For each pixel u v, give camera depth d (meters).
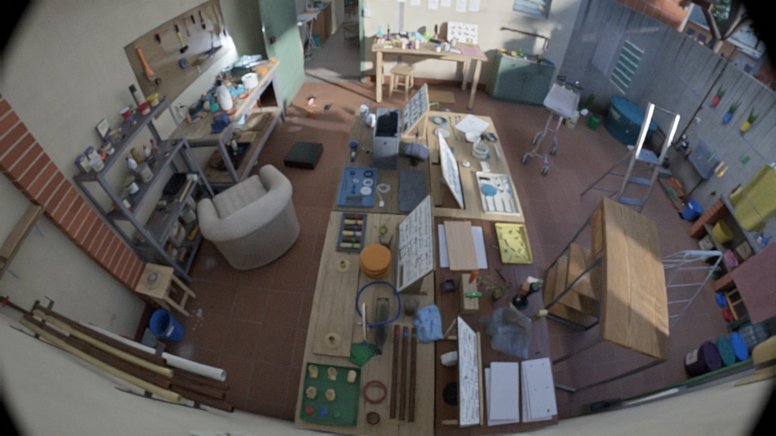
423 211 1.486
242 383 1.827
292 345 2.038
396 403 1.127
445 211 1.791
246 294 2.270
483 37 3.697
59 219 1.069
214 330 2.057
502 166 2.065
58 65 0.926
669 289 2.247
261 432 0.636
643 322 1.124
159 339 1.948
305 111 3.922
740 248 1.967
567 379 1.839
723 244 2.218
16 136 0.726
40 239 0.990
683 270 2.380
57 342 0.574
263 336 2.065
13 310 0.778
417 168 2.019
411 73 3.938
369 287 1.483
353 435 1.109
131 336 1.771
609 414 1.027
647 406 0.826
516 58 3.591
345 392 1.163
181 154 2.365
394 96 4.182
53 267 1.083
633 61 2.573
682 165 3.078
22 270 0.859
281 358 1.971
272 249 2.268
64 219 1.108
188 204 2.508
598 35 3.239
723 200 2.091
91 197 1.396
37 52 0.765
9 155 0.704
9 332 0.385
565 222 2.785
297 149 3.214
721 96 2.144
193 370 0.842
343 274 1.500
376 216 1.759
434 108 3.995
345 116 3.823
